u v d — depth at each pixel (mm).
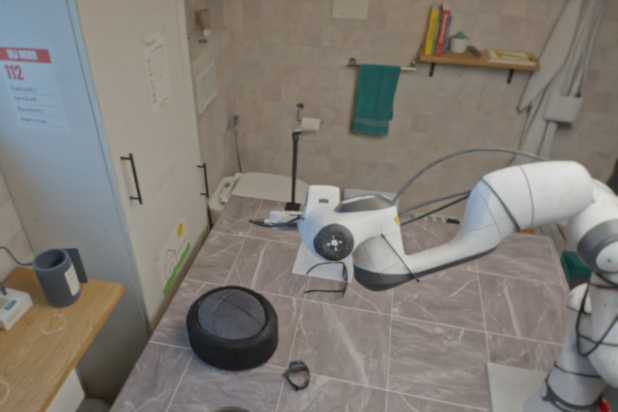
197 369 1391
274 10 2467
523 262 1746
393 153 2789
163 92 1508
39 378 1174
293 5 2431
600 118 2404
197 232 2005
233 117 2695
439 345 1455
